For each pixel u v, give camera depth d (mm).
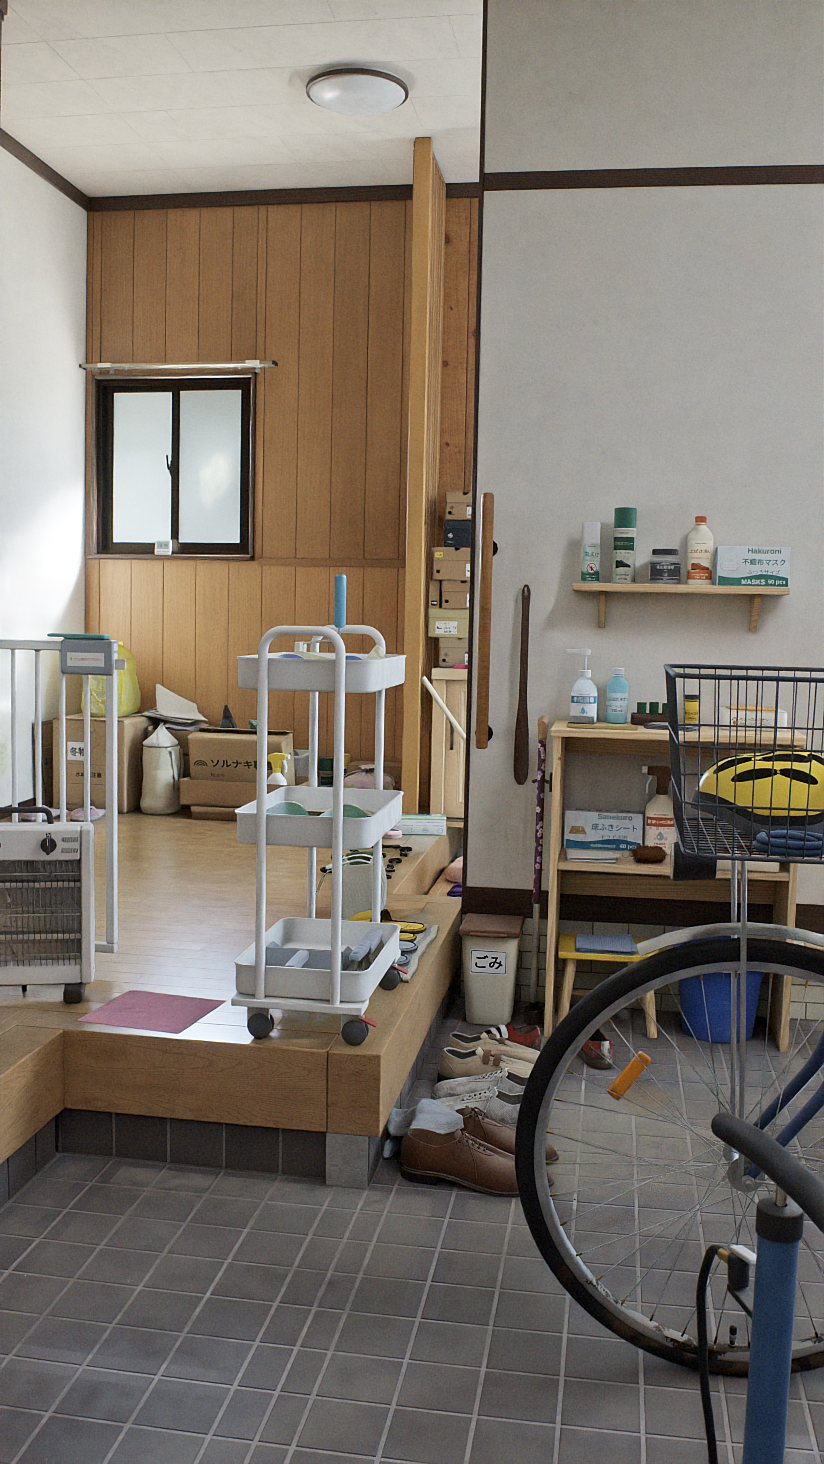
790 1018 3540
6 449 4949
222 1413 1731
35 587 5250
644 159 3408
